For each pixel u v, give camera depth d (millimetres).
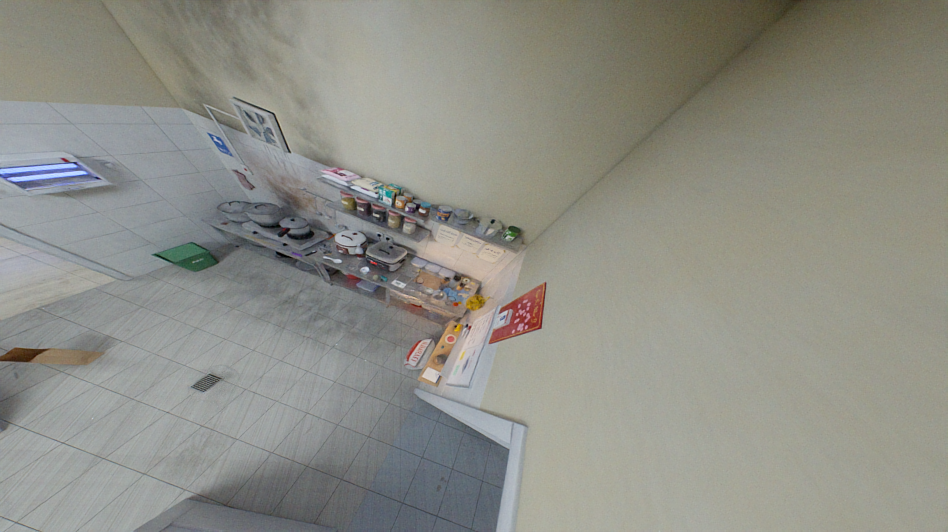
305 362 1930
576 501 300
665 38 695
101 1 1176
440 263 2300
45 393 1381
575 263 760
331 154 1543
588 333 486
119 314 1788
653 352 335
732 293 292
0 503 1089
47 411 1333
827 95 348
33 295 1714
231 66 1242
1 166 1173
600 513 269
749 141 427
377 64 1006
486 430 583
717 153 484
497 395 664
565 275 770
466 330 1520
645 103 830
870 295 197
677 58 720
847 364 186
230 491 1317
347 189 1505
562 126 974
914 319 173
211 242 2416
